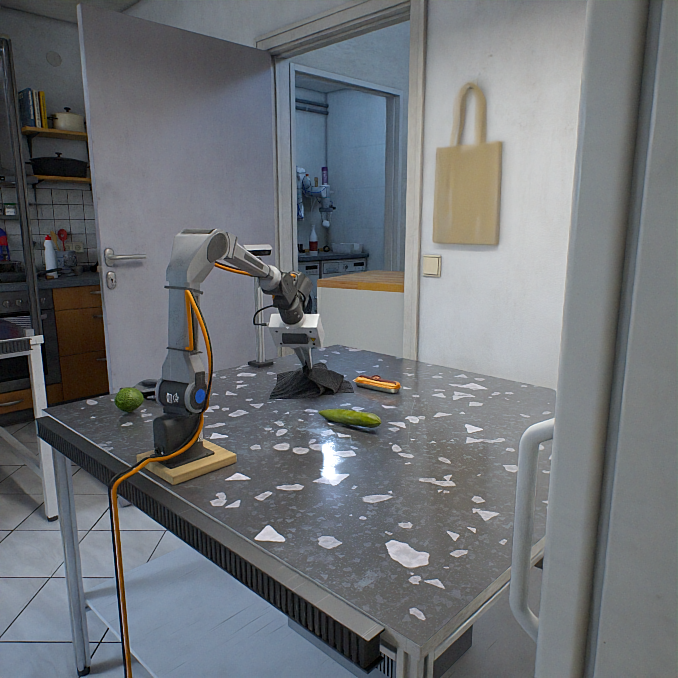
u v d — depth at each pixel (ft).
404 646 2.094
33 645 5.419
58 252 12.591
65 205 12.950
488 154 6.343
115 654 5.307
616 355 1.729
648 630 1.737
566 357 1.802
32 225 12.526
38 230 12.625
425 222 7.087
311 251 17.346
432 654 2.174
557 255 5.941
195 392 3.394
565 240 5.859
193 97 7.866
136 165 7.441
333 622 2.211
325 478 3.371
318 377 5.096
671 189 1.527
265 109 8.722
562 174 5.786
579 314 1.752
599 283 1.696
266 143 8.823
